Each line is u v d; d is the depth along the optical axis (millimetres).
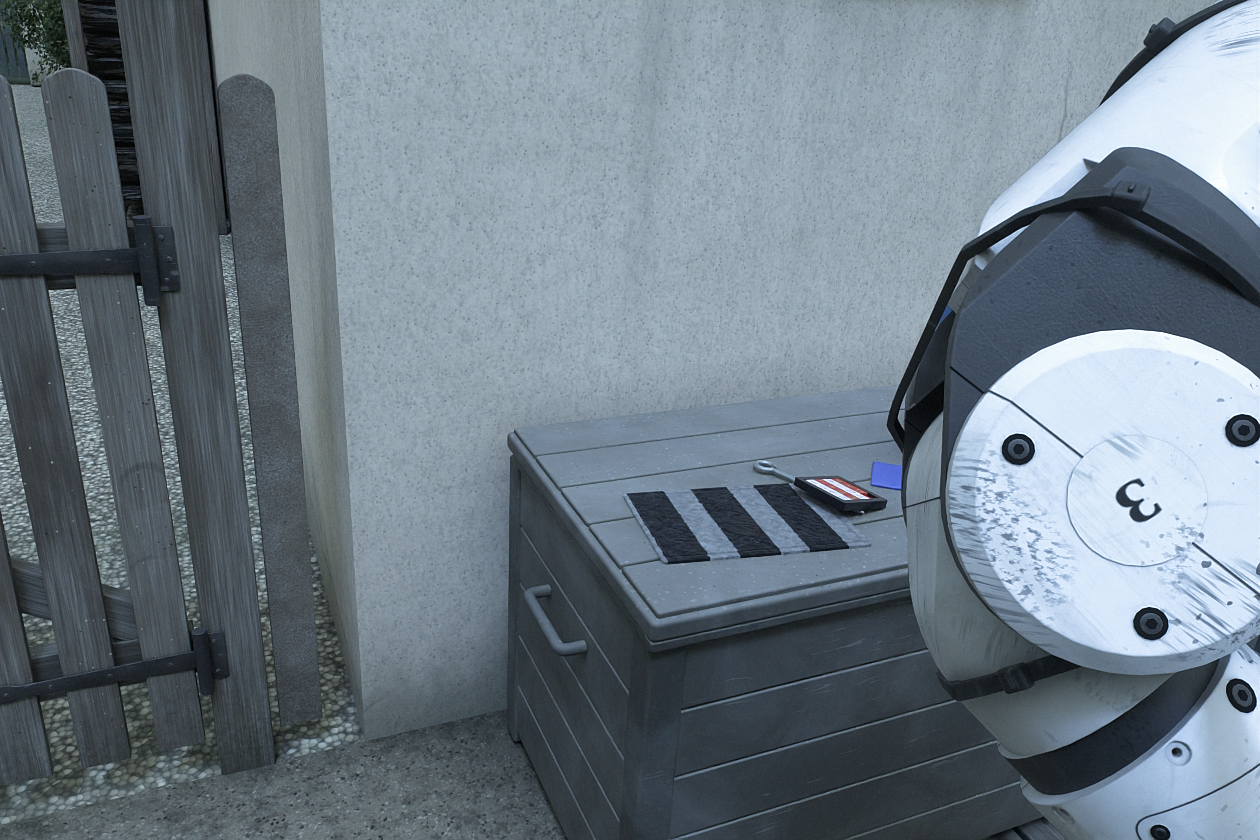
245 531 1526
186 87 1261
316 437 2017
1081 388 217
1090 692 235
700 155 1596
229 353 1412
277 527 1565
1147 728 238
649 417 1644
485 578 1747
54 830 1552
